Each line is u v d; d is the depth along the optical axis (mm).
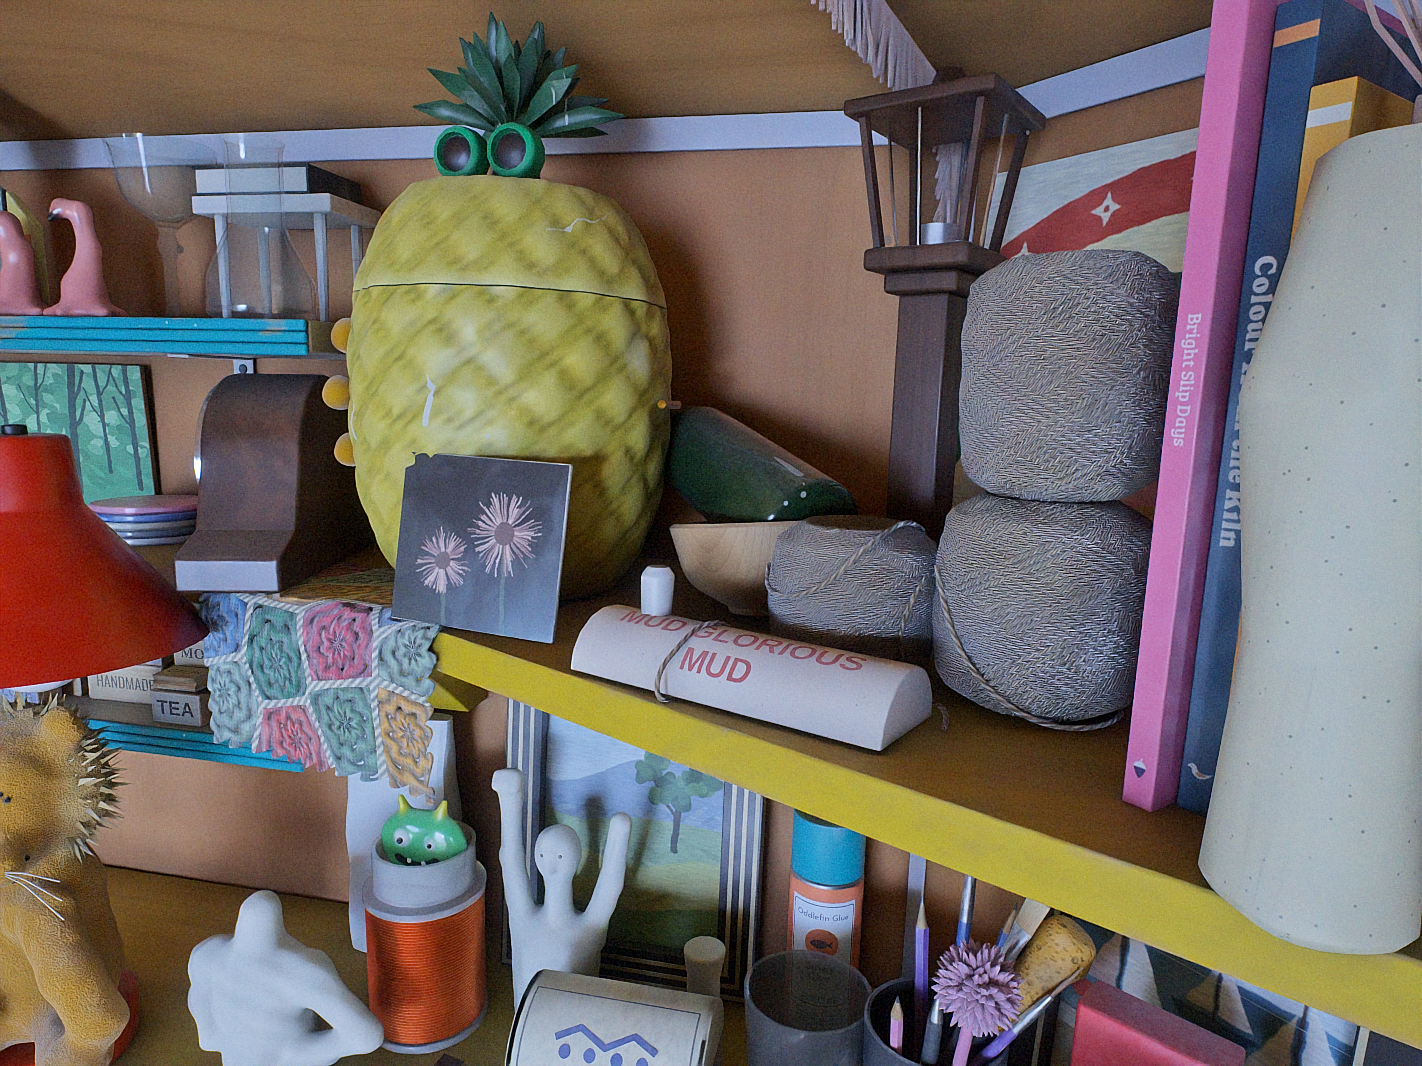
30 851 530
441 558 467
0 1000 551
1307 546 203
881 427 633
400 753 487
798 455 649
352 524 656
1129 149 493
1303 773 208
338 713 498
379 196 684
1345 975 217
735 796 663
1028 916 486
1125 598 333
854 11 475
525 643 445
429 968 612
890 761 313
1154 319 320
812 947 617
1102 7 459
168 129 699
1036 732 344
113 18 572
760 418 650
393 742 488
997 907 613
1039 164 541
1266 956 228
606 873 629
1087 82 509
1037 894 266
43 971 526
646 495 529
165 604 520
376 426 483
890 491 523
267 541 537
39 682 447
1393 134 190
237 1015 552
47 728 537
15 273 606
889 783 296
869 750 322
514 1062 534
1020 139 498
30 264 612
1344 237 197
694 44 549
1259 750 215
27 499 482
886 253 490
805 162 615
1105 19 468
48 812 540
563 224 475
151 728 682
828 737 328
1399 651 199
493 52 514
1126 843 259
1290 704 209
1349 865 204
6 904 541
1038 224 540
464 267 458
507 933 710
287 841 801
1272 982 228
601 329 480
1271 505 211
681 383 658
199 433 557
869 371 629
